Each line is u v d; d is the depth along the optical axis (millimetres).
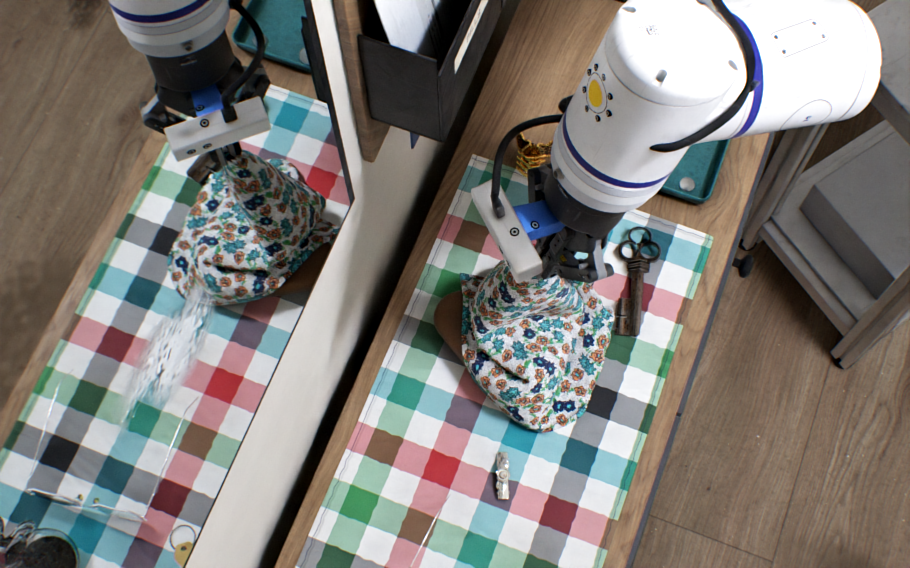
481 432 1315
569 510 1283
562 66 1479
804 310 2205
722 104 902
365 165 1161
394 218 1369
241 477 1118
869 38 944
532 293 1206
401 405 1327
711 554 2050
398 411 1324
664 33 878
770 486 2090
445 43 1074
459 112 1522
